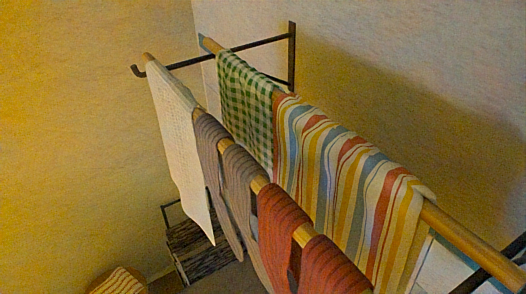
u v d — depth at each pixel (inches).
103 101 51.86
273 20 34.90
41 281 62.75
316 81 32.51
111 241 66.54
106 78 50.37
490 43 18.50
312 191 21.71
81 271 66.45
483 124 20.41
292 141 22.19
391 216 16.27
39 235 57.75
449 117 22.13
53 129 50.14
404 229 15.97
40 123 48.79
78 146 53.41
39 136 49.62
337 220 19.90
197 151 21.83
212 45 28.68
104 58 48.82
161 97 26.35
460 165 22.69
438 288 27.97
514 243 14.84
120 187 61.30
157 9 49.18
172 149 26.96
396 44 23.55
